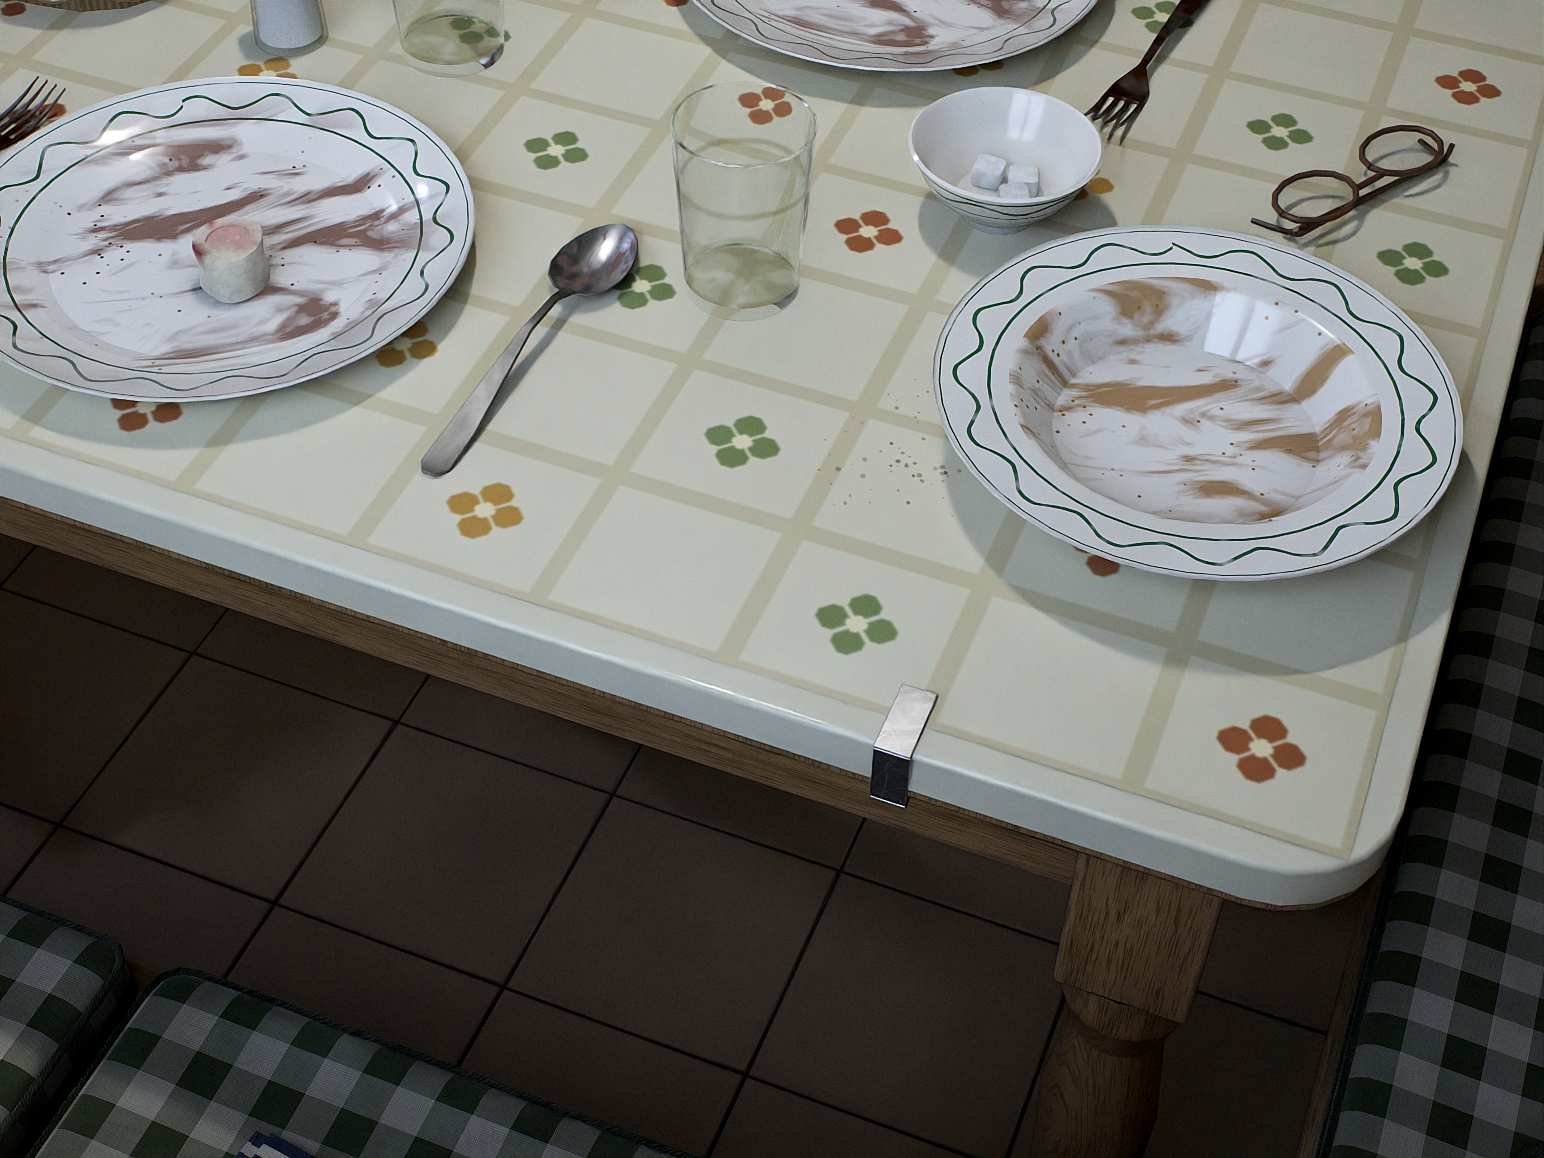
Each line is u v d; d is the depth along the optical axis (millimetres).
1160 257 1054
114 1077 1101
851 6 1253
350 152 1138
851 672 915
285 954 1695
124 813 1785
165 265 1080
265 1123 1088
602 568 954
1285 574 907
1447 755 1264
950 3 1258
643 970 1692
